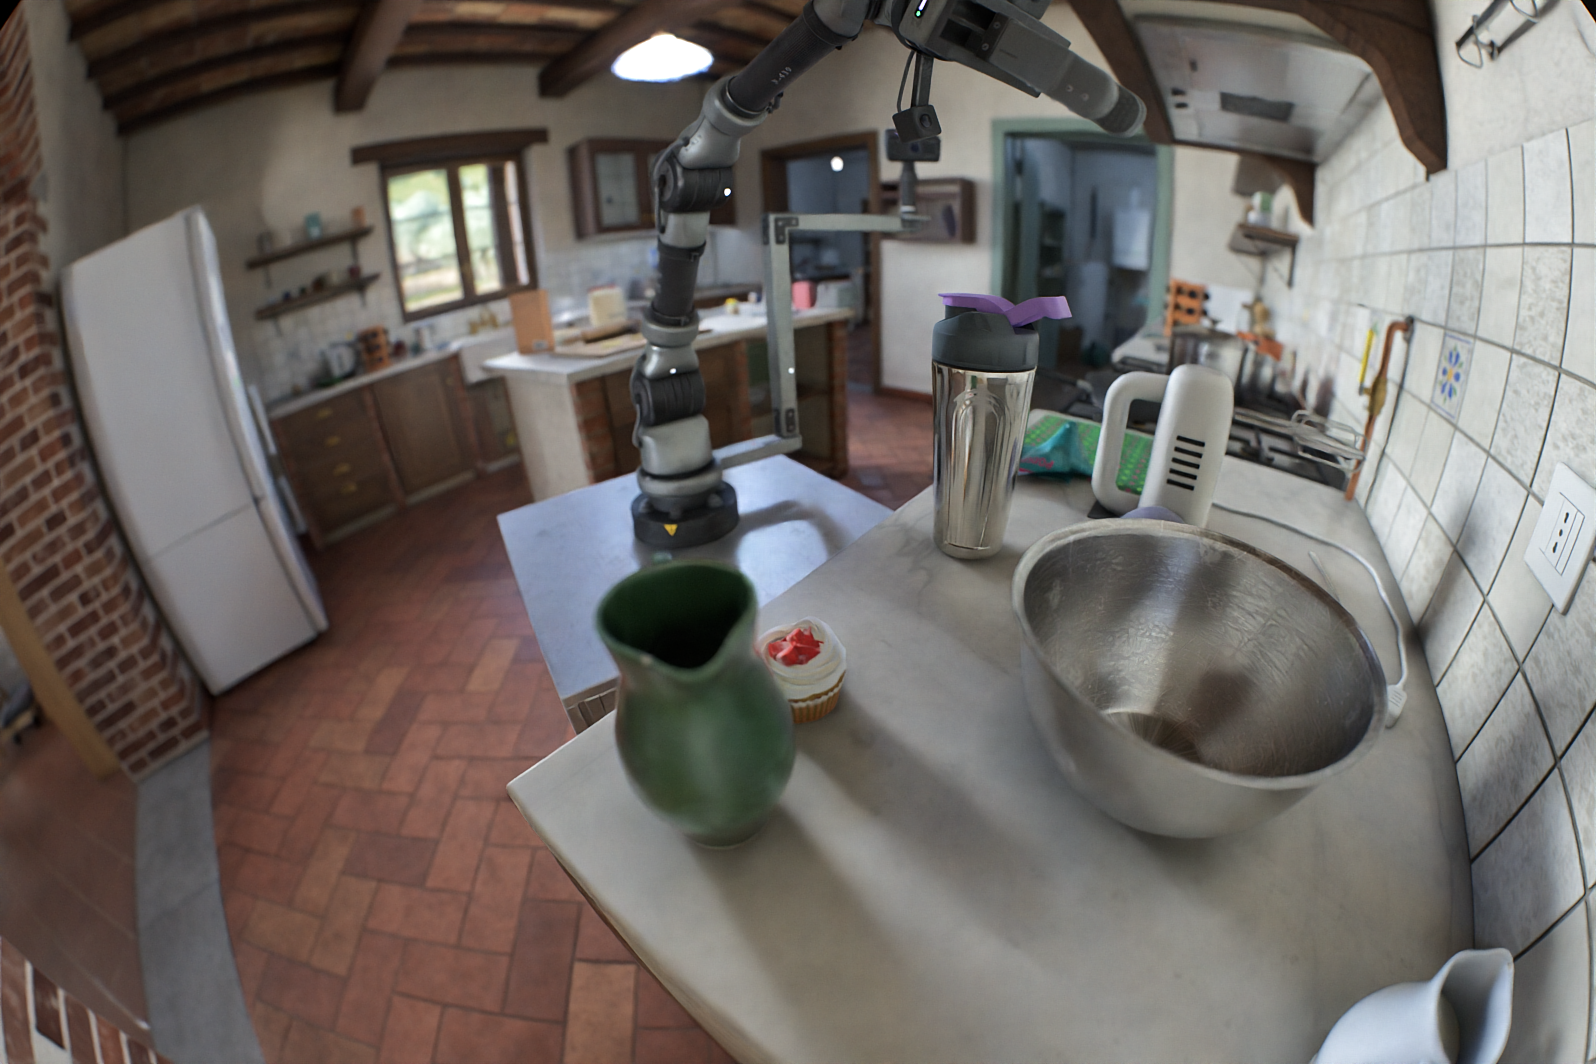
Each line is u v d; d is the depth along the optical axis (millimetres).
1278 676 266
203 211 1612
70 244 597
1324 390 885
